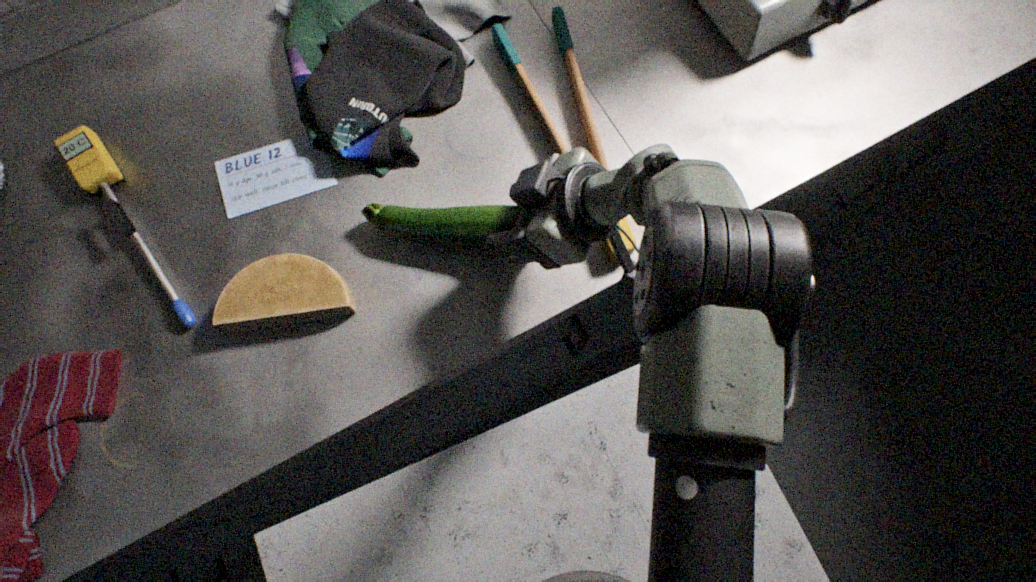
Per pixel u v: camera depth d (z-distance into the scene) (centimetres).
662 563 21.8
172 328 59.7
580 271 61.0
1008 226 158.7
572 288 60.5
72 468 55.9
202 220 63.0
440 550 50.3
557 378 129.1
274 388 57.9
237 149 65.4
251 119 66.5
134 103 67.2
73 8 65.9
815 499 139.6
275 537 50.7
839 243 157.8
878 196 131.8
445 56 64.1
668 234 22.6
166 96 67.5
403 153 63.7
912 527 137.7
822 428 144.2
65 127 66.4
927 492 139.8
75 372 57.8
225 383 58.1
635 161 41.9
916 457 142.1
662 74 67.6
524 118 66.2
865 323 151.5
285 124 66.3
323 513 51.3
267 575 49.9
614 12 70.1
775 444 22.2
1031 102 119.9
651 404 22.9
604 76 67.6
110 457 56.2
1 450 55.0
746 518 21.6
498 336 59.1
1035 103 119.3
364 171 64.5
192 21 70.4
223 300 57.4
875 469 141.4
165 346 59.2
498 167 64.5
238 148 65.5
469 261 61.4
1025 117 123.6
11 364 58.8
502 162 64.6
